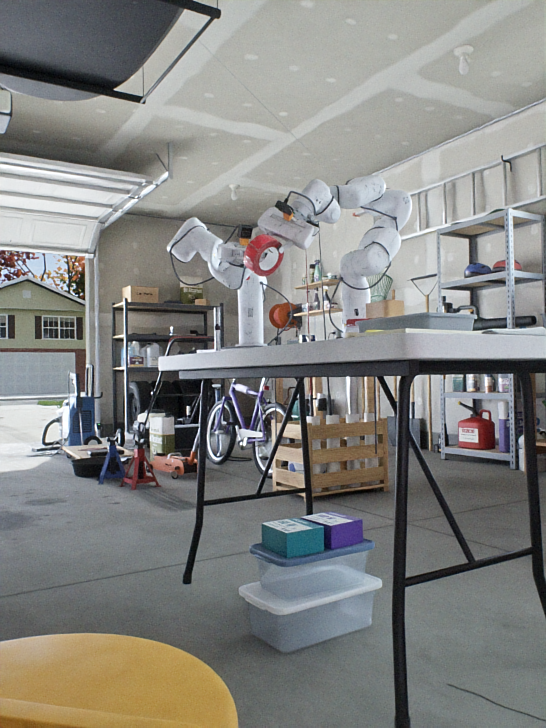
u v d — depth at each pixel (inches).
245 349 60.37
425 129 195.84
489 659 56.48
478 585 76.31
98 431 275.16
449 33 140.47
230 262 83.81
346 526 63.24
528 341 47.40
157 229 295.80
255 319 94.30
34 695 20.80
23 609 70.89
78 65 107.22
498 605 69.60
